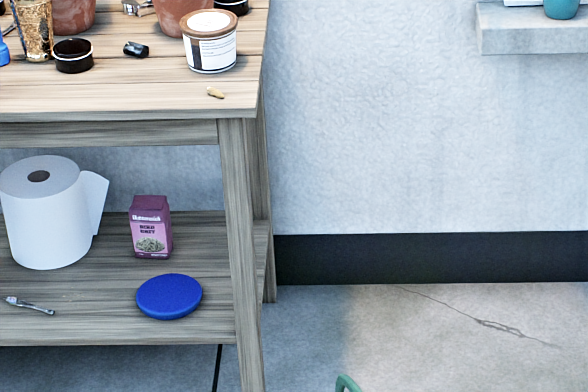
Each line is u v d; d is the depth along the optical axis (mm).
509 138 3124
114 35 2738
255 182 3124
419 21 2958
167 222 3023
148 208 2986
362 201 3241
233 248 2680
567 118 3087
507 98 3062
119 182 3233
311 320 3267
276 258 3344
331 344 3186
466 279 3361
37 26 2592
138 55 2638
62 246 3027
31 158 3084
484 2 2926
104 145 2550
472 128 3112
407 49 2999
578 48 2839
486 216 3253
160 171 3211
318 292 3361
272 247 3239
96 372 3136
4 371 3153
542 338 3173
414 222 3271
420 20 2957
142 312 2900
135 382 3100
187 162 3193
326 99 3081
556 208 3233
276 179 3212
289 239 3309
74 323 2877
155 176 3220
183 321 2867
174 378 3106
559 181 3188
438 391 3030
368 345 3178
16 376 3135
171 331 2840
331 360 3137
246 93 2504
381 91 3063
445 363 3111
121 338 2831
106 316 2893
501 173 3180
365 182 3209
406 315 3268
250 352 2837
